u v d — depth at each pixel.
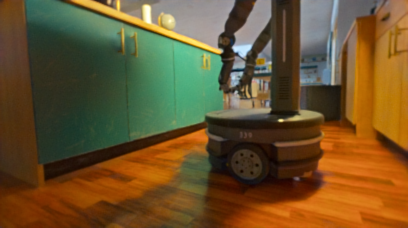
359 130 1.541
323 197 0.685
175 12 6.191
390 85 1.092
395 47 0.906
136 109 1.203
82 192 0.759
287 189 0.747
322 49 12.218
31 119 0.793
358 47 1.506
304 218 0.574
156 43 1.336
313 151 0.793
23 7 0.754
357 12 3.945
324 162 1.019
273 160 0.766
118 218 0.594
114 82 1.070
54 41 0.824
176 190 0.760
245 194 0.719
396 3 1.031
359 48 1.512
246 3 0.725
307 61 14.113
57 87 0.837
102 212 0.626
